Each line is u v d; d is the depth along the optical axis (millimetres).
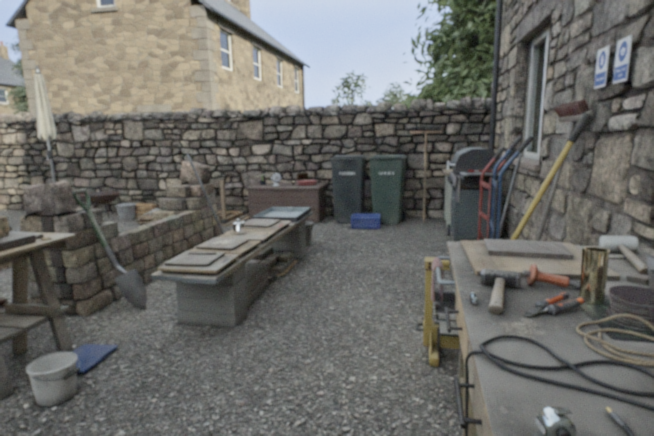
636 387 827
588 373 876
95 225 3282
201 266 2747
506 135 5120
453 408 2064
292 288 3734
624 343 996
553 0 3452
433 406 2081
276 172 7136
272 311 3249
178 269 2722
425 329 2540
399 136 6652
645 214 1926
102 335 2914
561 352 960
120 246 3620
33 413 2106
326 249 4999
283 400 2151
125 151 7653
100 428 1984
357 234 5719
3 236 2300
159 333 2922
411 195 6740
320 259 4591
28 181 8183
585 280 1219
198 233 4868
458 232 4926
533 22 4023
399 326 2954
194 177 5124
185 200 4836
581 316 1143
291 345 2701
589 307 1195
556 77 3246
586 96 2649
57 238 2461
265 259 4227
